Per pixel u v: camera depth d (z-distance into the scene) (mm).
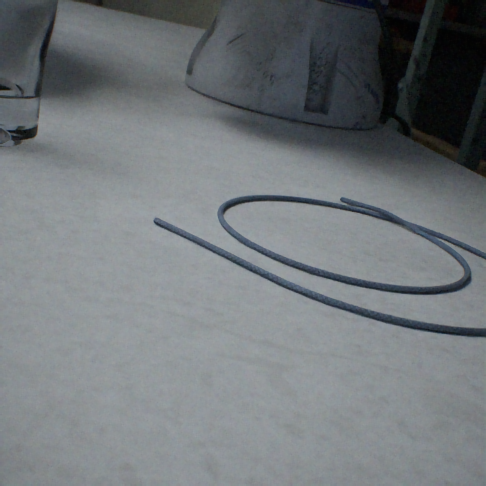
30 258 287
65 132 487
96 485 174
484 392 263
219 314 276
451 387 261
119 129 530
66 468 177
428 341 295
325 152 617
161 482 180
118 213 359
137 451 189
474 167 959
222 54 745
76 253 301
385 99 820
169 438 197
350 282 335
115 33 1143
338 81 734
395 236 426
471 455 222
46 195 360
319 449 207
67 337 236
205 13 1890
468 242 447
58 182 384
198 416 210
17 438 184
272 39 728
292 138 645
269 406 223
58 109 548
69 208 350
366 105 760
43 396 203
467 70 4416
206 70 755
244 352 252
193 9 2016
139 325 254
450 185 599
